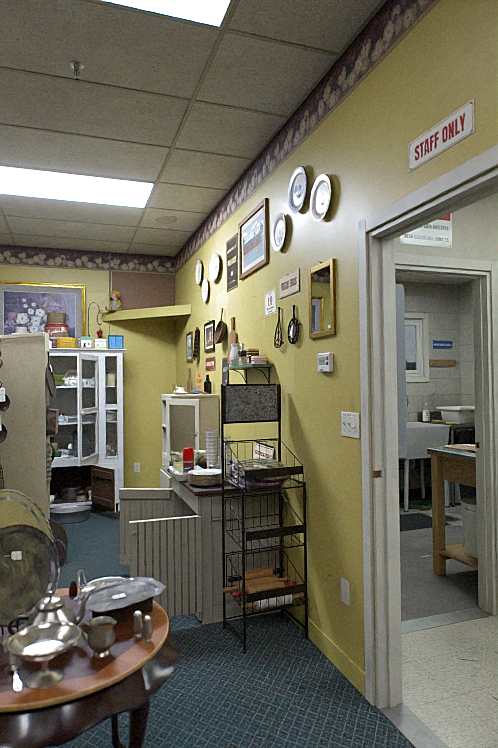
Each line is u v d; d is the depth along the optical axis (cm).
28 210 465.3
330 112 258.4
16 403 422.4
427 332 632.0
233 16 221.6
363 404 228.5
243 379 389.9
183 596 295.2
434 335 637.0
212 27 226.2
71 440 592.5
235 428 409.3
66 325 573.1
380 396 224.3
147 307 625.6
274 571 303.4
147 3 211.7
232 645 275.8
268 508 314.7
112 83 270.1
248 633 288.7
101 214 478.6
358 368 234.9
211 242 475.1
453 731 206.3
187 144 340.1
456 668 251.2
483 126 163.5
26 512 190.1
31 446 413.7
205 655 266.0
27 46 239.8
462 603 324.1
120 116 303.5
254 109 297.5
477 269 306.8
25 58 248.5
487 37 161.8
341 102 248.0
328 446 262.5
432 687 235.9
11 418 425.1
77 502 557.0
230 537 307.0
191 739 203.4
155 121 309.8
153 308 576.3
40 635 147.2
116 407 571.6
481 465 313.8
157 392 628.7
